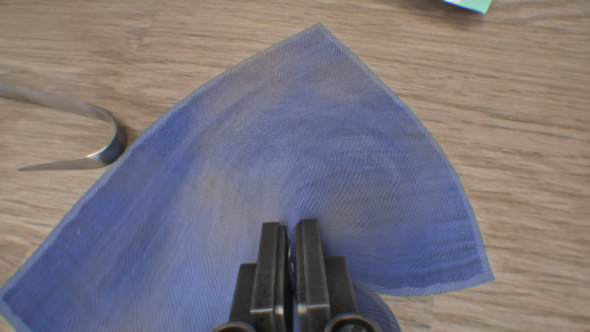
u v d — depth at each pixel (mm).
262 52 218
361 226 127
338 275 98
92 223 172
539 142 183
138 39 230
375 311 133
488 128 188
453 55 212
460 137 186
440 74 206
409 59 212
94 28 237
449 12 228
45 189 184
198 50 223
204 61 219
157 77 215
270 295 82
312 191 118
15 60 227
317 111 169
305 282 85
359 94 194
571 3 227
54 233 170
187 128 193
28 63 225
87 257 165
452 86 202
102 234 169
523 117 190
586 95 195
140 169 185
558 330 144
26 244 171
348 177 126
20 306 156
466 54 212
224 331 78
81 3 249
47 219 176
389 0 236
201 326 147
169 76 215
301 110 171
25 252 169
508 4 229
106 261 164
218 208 156
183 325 148
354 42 220
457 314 148
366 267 138
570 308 147
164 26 234
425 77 205
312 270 89
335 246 131
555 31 217
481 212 168
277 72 209
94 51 227
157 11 241
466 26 222
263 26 230
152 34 232
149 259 163
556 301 149
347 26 227
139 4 246
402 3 234
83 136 198
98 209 175
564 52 209
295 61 213
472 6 199
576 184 172
